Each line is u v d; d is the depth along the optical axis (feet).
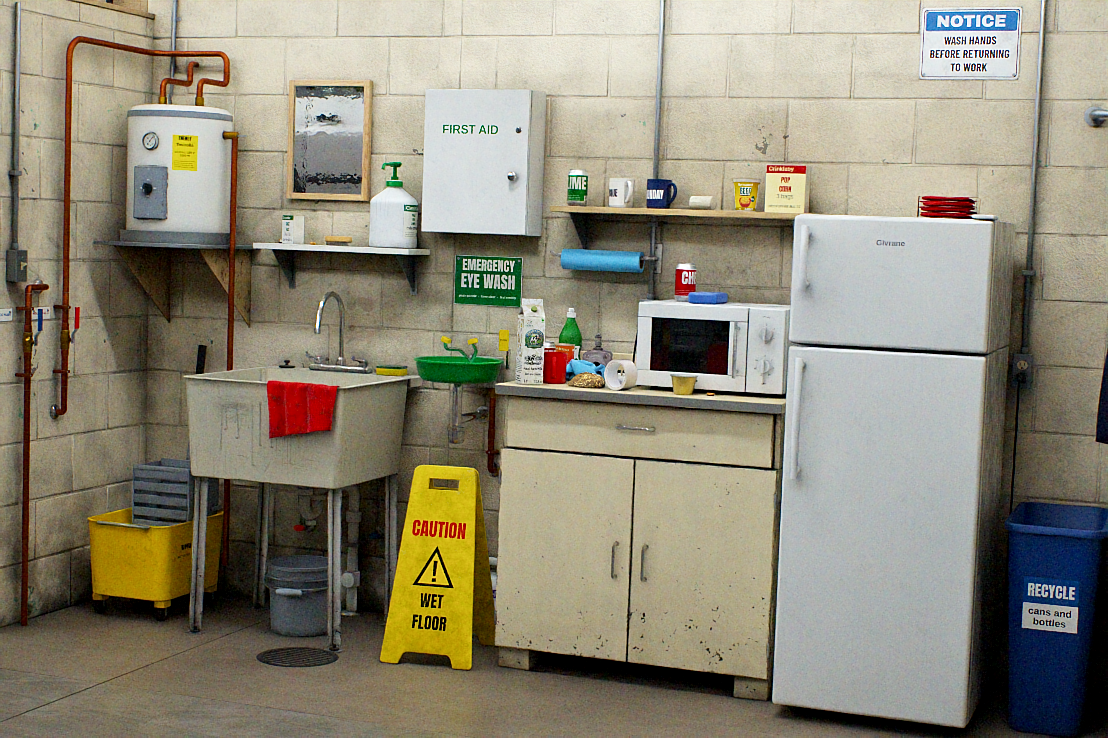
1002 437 17.291
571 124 19.082
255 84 20.428
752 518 16.827
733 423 16.837
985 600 16.724
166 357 21.079
